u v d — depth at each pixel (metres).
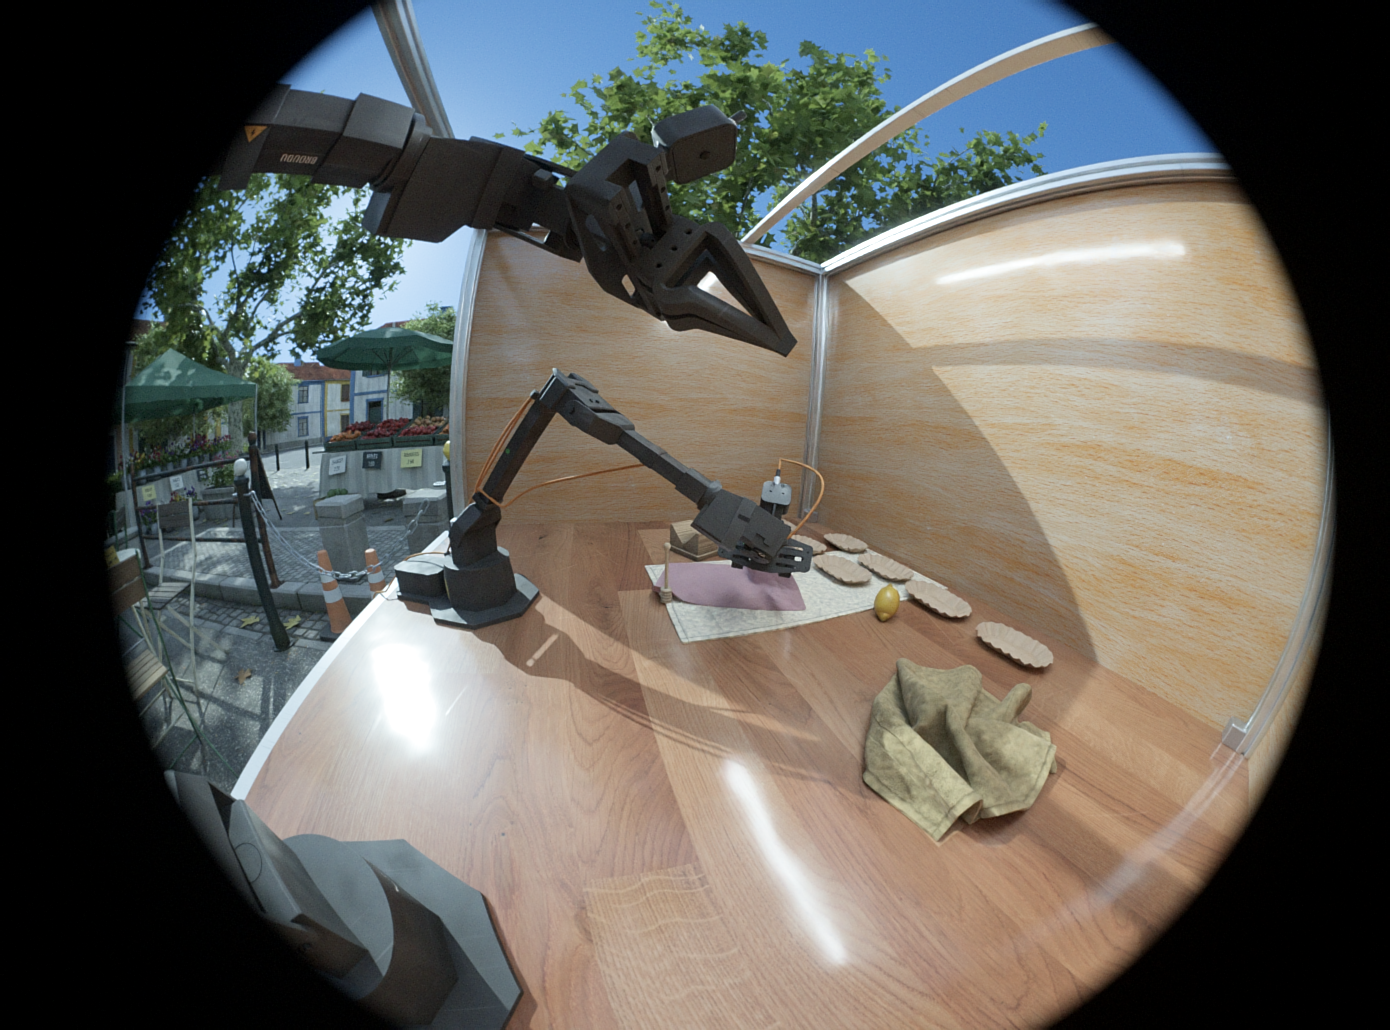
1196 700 0.162
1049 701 0.329
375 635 0.374
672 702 0.387
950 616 0.576
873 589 0.722
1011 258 0.489
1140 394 0.307
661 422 1.080
